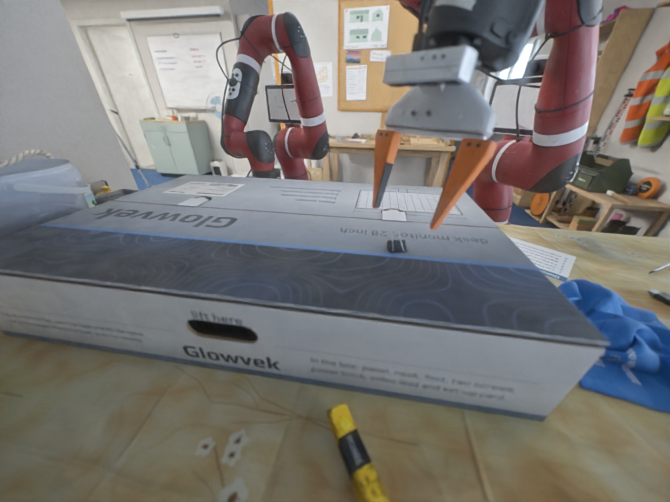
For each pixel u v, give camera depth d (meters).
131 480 0.229
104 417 0.276
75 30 3.616
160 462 0.242
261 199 0.518
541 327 0.222
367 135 2.670
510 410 0.275
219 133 3.981
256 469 0.238
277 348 0.284
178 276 0.282
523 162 0.718
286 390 0.305
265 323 0.264
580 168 2.171
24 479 0.228
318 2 2.309
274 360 0.297
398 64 0.257
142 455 0.246
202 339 0.297
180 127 3.595
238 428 0.268
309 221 0.421
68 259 0.310
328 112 2.759
